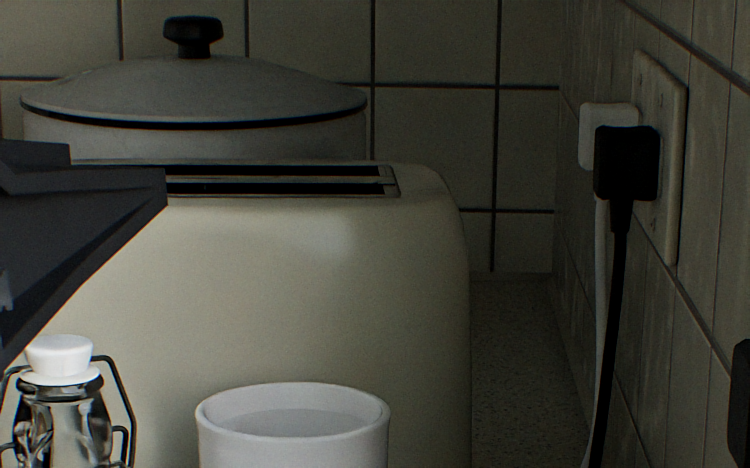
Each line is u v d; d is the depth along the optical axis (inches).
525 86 60.00
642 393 37.27
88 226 17.73
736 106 26.82
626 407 40.00
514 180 61.06
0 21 59.06
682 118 31.63
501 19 59.26
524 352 53.11
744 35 26.24
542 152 60.75
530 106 60.23
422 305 35.79
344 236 35.06
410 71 59.79
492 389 49.36
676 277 32.69
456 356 36.63
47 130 47.36
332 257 35.10
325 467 30.44
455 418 37.02
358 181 37.59
